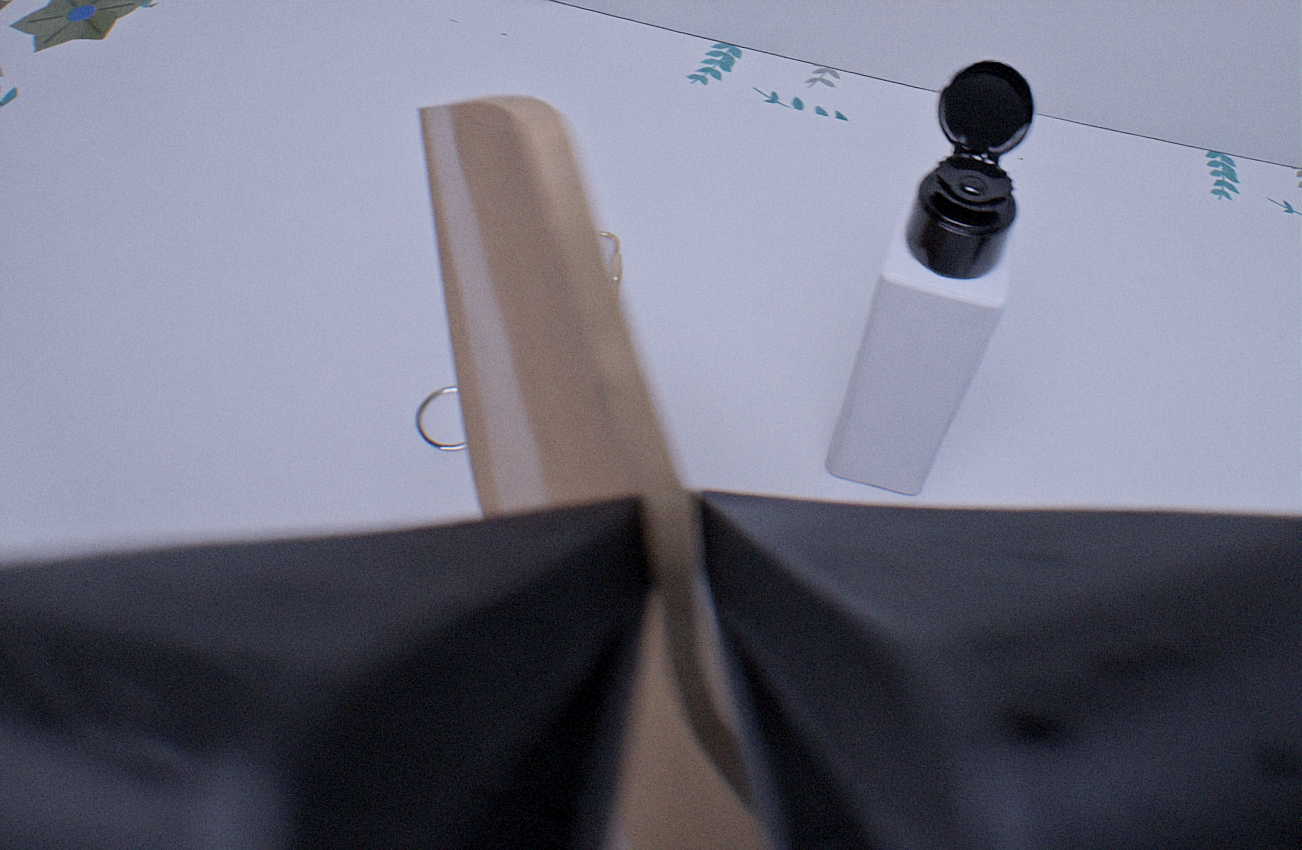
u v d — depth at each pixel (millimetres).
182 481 240
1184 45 533
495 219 123
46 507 209
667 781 115
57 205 325
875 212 463
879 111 549
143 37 452
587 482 121
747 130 506
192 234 339
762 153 490
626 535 64
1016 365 383
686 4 575
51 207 322
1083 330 408
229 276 326
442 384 313
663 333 365
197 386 275
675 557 69
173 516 227
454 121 138
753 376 354
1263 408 374
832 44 573
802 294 402
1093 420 359
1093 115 570
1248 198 528
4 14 433
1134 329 413
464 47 521
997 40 552
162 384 270
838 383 359
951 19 550
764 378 354
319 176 396
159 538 218
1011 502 317
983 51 558
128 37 448
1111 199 505
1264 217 511
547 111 77
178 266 321
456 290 185
